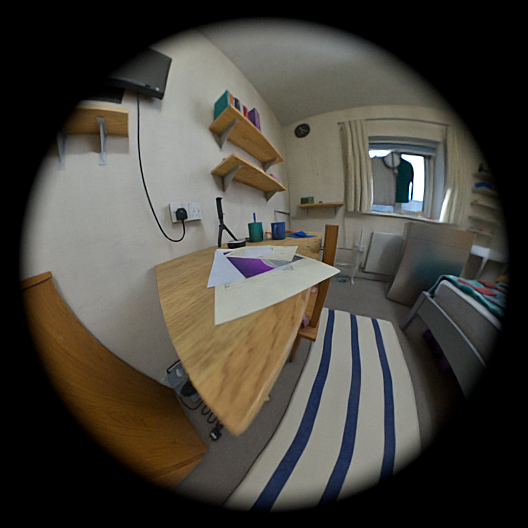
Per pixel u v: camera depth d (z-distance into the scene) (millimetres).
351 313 750
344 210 1134
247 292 123
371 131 465
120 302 198
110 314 160
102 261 146
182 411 204
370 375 292
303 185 1301
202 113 245
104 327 132
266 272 171
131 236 224
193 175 367
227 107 217
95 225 111
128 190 175
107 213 137
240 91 303
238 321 83
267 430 186
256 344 63
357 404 196
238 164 403
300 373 435
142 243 264
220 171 437
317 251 269
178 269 229
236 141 465
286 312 89
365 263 1174
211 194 481
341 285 1196
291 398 314
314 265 181
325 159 971
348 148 677
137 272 257
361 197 867
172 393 266
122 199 167
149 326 288
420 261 444
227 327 77
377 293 896
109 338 138
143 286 278
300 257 228
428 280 385
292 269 174
